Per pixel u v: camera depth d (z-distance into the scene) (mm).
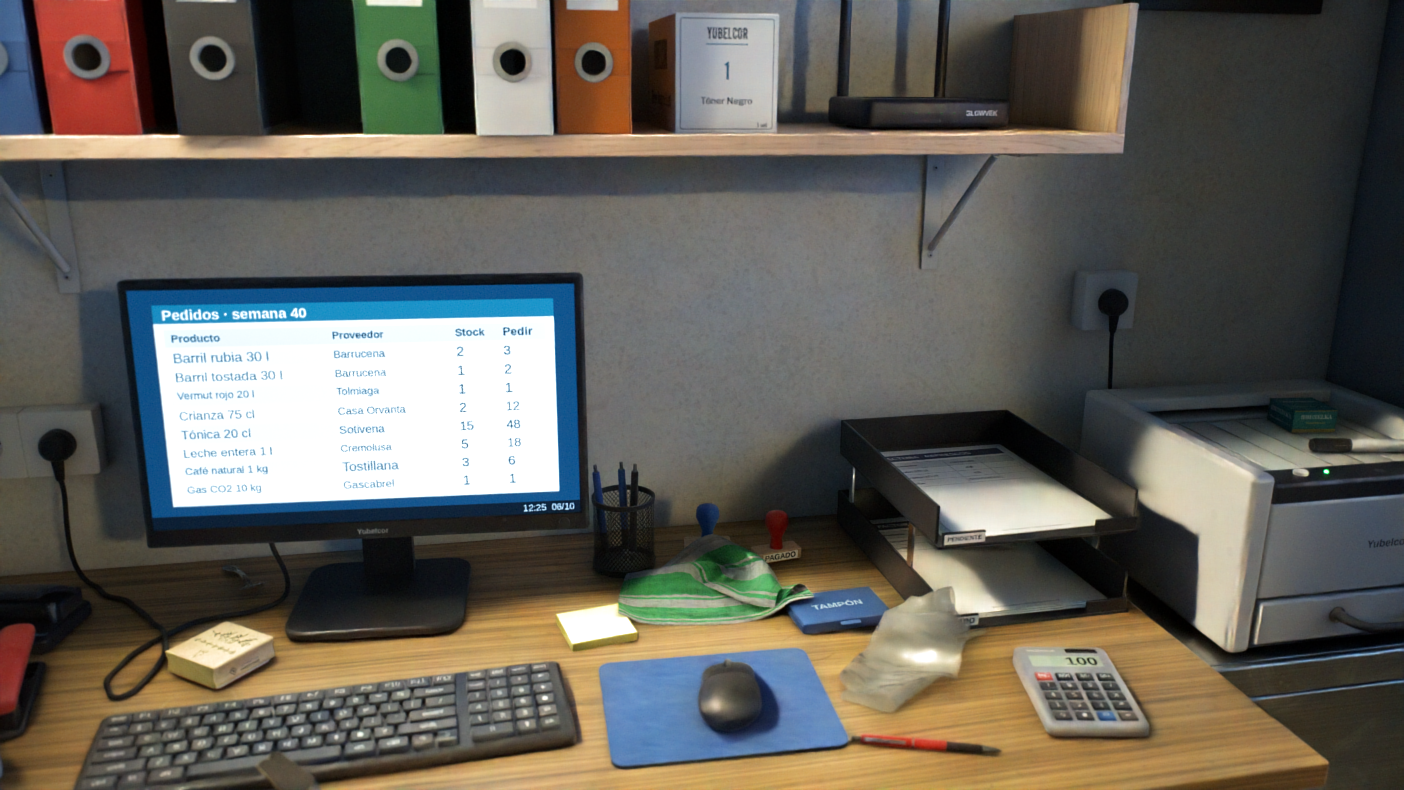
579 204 1429
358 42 1049
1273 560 1277
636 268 1468
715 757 1036
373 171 1366
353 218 1376
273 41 1137
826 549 1502
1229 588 1293
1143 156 1576
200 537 1254
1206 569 1333
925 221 1527
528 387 1269
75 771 1012
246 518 1256
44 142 1015
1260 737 1082
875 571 1437
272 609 1320
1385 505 1290
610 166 1424
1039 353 1629
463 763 1030
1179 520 1381
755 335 1529
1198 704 1138
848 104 1295
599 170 1423
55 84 1005
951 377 1610
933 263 1547
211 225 1344
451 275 1236
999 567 1433
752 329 1526
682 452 1554
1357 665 1324
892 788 999
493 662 1206
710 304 1503
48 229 1308
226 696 1136
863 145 1177
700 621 1298
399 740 1030
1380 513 1291
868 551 1471
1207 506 1325
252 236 1357
